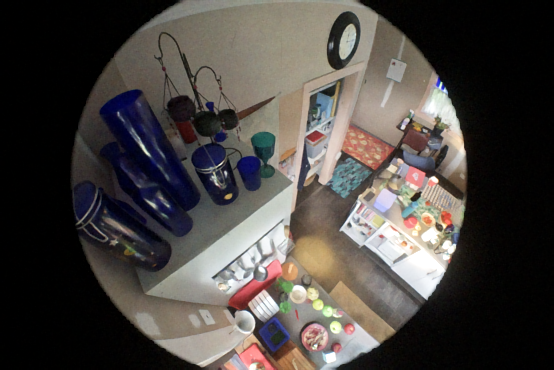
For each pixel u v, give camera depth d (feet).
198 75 2.438
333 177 10.393
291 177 6.334
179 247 1.600
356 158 11.290
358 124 13.391
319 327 3.591
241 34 2.451
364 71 5.605
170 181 2.129
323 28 3.357
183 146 2.334
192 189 2.033
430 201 5.702
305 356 3.242
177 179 2.144
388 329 5.491
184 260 1.521
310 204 9.338
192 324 1.753
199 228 1.718
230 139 2.591
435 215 5.340
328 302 4.056
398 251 6.183
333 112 6.780
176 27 1.859
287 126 4.611
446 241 4.430
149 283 1.389
